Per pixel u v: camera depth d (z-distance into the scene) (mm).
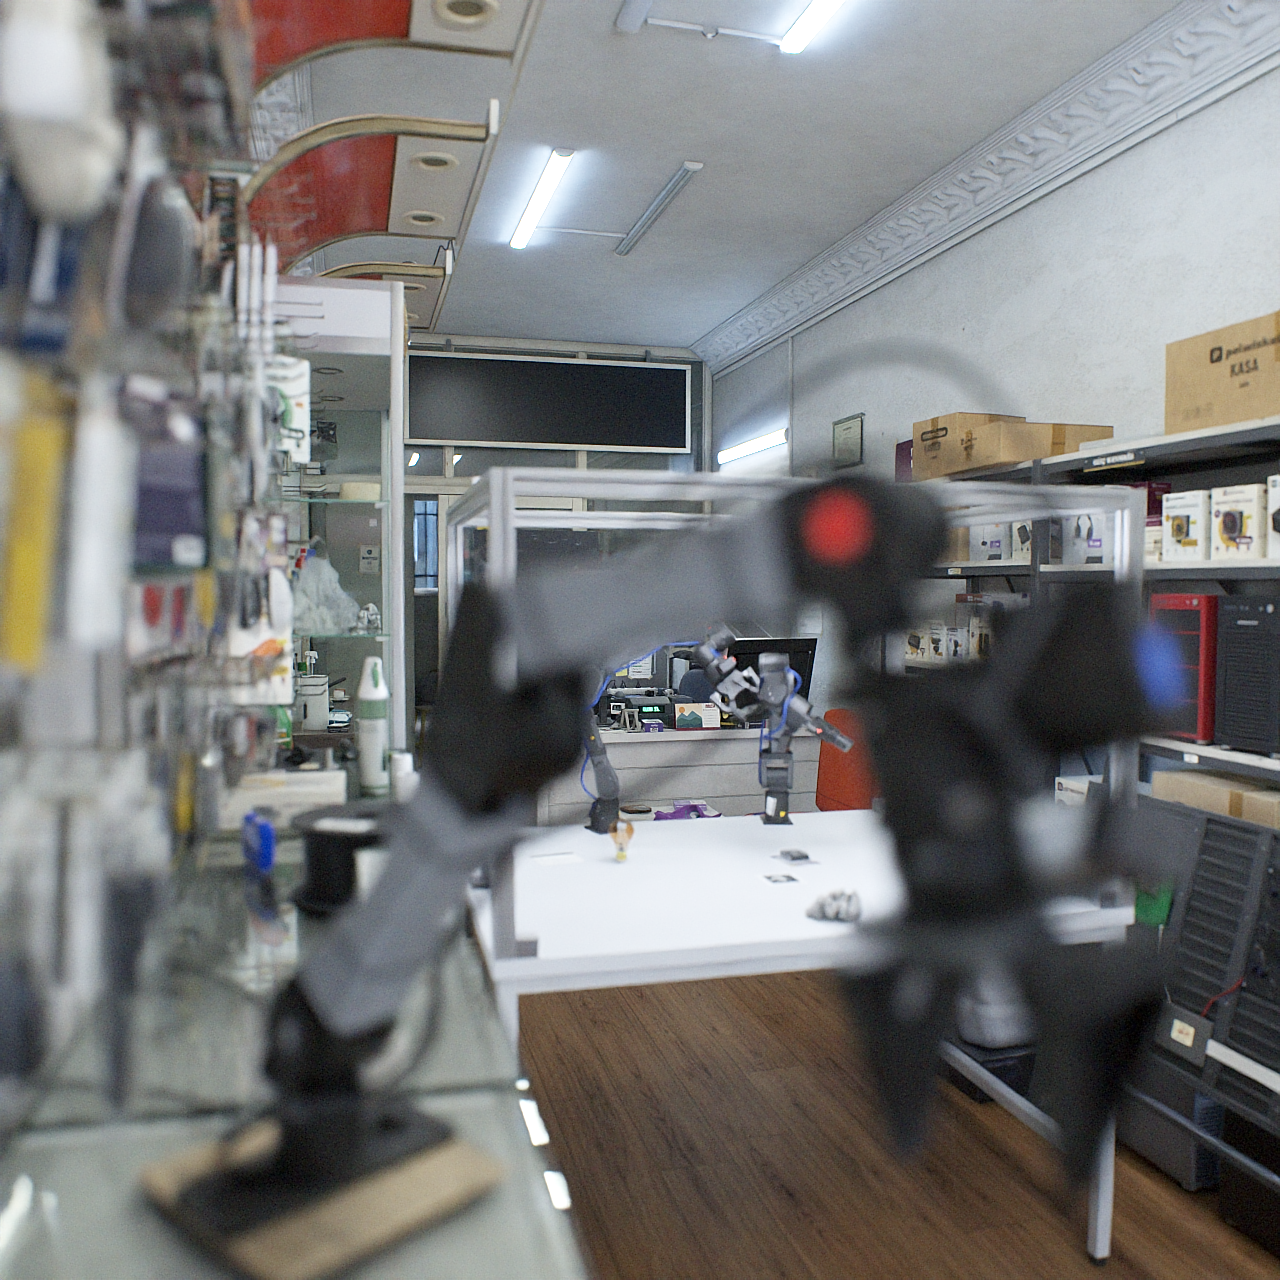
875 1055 484
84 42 682
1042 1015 392
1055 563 3343
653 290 6088
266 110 3508
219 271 1686
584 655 570
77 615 608
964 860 436
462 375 7118
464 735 596
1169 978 405
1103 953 397
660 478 1899
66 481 627
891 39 3240
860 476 451
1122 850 462
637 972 1942
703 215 4845
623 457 9972
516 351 7675
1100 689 399
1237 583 3085
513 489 1839
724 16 3118
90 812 703
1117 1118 399
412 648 8370
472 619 588
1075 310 3773
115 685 1294
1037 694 413
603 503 10757
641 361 8013
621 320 6779
